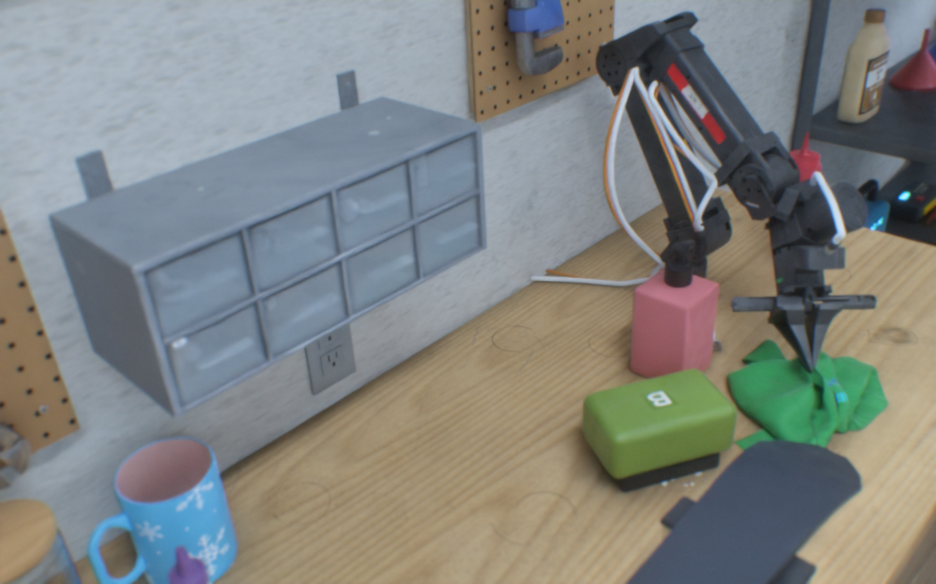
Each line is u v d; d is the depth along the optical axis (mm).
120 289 700
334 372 1081
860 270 1309
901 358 1111
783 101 1808
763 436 994
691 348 1053
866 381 1053
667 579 670
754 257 1364
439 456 1001
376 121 920
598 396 944
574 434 1020
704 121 1092
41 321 765
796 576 676
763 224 1460
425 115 928
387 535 899
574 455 988
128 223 731
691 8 1427
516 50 1074
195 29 806
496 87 1104
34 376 776
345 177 790
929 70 1992
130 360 759
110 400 867
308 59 908
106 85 762
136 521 804
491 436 1026
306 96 922
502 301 1293
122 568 882
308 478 982
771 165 1058
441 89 1065
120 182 800
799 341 1025
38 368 777
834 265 966
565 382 1110
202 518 821
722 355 1140
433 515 920
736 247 1396
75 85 742
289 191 770
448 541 887
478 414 1064
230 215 732
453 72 1071
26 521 737
